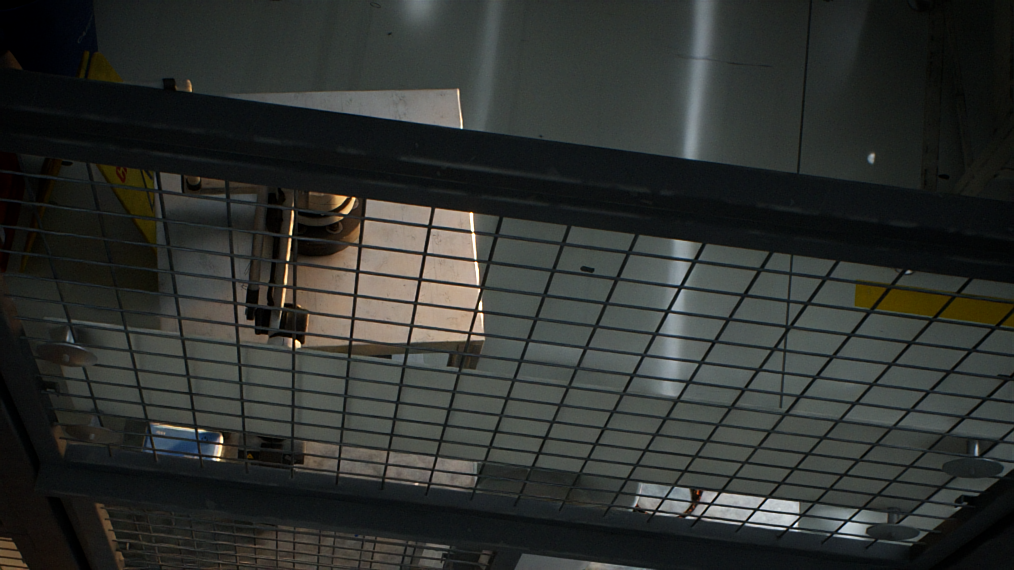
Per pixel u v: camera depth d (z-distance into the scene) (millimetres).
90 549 2315
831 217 1248
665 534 2061
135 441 2693
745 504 2750
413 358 3692
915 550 2058
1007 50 3608
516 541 2071
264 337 2730
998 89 3627
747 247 1317
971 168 3593
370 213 2810
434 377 1741
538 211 1295
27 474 2048
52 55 3558
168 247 1444
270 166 1274
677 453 1812
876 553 2071
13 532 2362
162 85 2456
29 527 2281
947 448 1787
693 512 2738
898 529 1969
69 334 1704
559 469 1979
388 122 1236
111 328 1635
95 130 1234
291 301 2752
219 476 2028
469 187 1283
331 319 2749
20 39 3448
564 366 1609
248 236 2779
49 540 2336
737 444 1766
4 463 2015
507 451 1937
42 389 1828
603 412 1788
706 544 2084
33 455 2016
